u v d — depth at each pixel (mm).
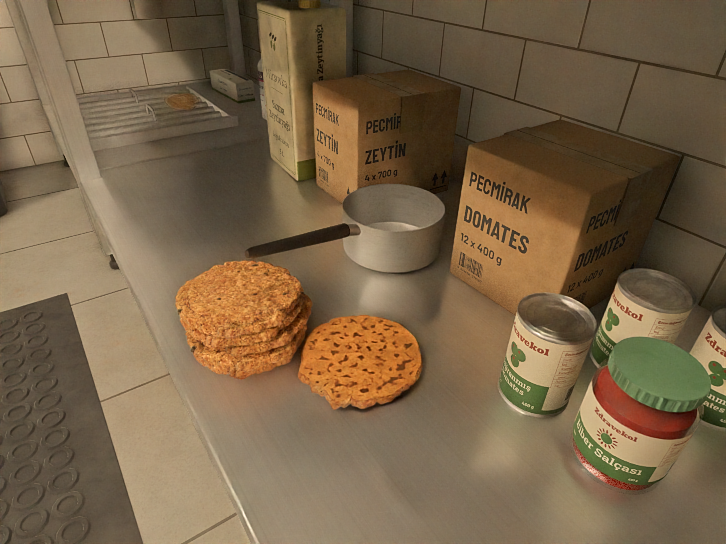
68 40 1464
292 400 526
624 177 542
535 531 415
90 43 1498
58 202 1365
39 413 765
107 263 1121
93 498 653
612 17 682
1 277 1068
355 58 1214
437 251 751
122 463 703
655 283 537
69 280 1064
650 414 409
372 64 1164
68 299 1008
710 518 428
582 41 728
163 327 619
